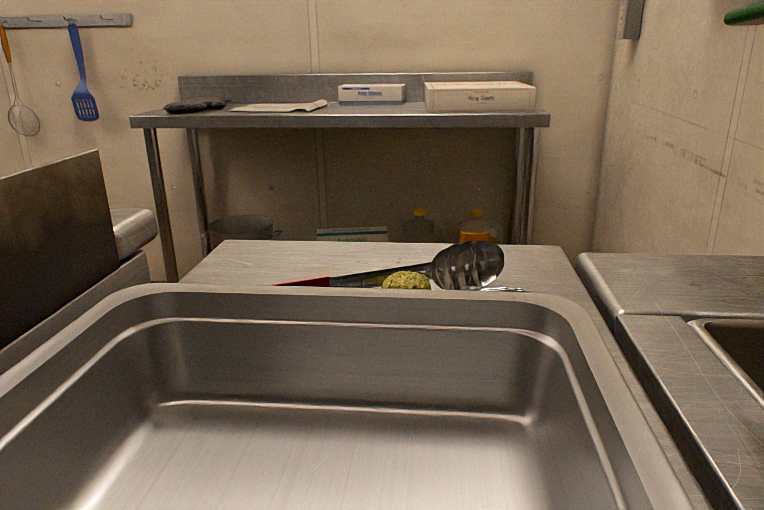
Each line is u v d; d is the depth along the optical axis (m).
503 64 1.995
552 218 2.167
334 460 0.282
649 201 1.587
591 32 1.932
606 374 0.236
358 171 2.181
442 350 0.313
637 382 0.344
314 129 2.142
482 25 1.959
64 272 0.423
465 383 0.316
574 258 2.213
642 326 0.411
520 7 1.927
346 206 2.235
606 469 0.207
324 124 1.720
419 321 0.314
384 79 2.023
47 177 0.403
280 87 2.070
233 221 2.189
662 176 1.497
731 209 1.138
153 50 2.102
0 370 0.363
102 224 0.469
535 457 0.279
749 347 0.417
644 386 0.368
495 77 1.983
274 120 1.731
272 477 0.272
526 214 1.779
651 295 0.460
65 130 2.244
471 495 0.259
